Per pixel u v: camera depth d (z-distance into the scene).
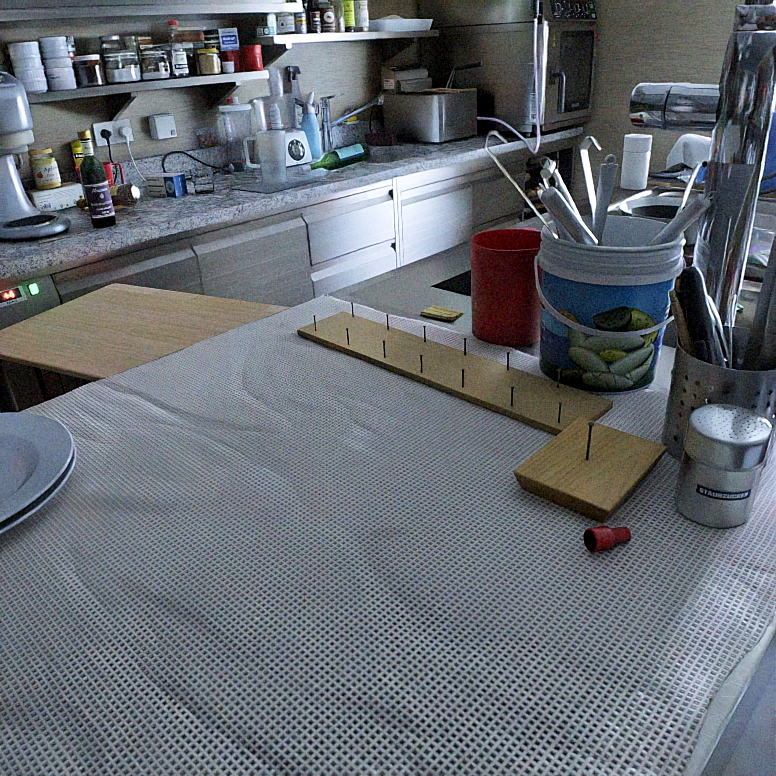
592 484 0.715
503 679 0.532
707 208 0.831
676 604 0.592
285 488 0.782
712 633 0.560
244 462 0.835
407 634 0.579
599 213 0.906
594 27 3.427
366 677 0.541
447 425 0.894
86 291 1.984
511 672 0.540
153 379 1.062
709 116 0.808
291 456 0.842
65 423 0.947
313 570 0.657
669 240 0.885
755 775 1.322
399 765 0.471
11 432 0.859
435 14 3.486
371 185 2.729
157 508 0.758
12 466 0.814
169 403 0.989
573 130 3.675
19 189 2.111
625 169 2.160
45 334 1.624
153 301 1.799
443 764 0.470
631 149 2.117
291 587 0.637
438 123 3.263
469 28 3.382
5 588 0.650
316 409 0.948
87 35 2.411
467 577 0.638
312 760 0.478
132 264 2.091
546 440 0.846
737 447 0.628
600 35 3.478
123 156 2.650
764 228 1.849
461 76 3.524
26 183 2.372
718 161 0.818
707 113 0.807
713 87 0.805
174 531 0.720
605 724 0.491
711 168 0.831
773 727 1.415
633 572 0.633
